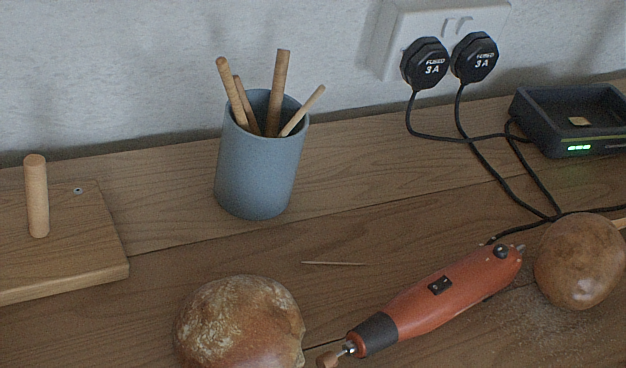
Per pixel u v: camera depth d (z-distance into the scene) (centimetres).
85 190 65.5
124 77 70.1
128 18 66.0
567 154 85.0
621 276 73.5
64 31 64.2
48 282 57.6
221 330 52.9
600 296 65.4
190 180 71.7
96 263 59.7
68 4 62.6
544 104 91.2
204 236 66.6
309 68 79.8
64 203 63.9
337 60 80.8
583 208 80.4
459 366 61.4
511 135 86.3
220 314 53.5
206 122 78.6
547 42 95.0
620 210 81.4
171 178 71.4
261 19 72.5
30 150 71.2
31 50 64.0
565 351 64.9
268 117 67.3
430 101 92.8
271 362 53.2
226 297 54.4
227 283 55.7
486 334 64.6
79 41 65.4
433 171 80.1
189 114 76.8
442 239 72.4
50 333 56.3
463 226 74.4
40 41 63.8
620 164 87.9
